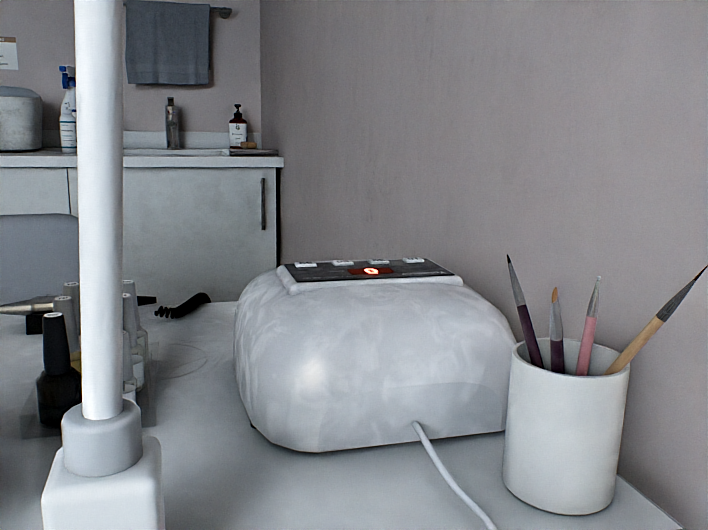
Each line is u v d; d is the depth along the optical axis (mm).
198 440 440
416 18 865
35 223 1000
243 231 1990
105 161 233
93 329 252
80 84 225
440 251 818
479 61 694
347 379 417
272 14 2050
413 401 430
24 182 1796
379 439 430
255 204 1980
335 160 1329
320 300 457
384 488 388
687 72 416
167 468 405
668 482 447
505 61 640
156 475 271
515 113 626
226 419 472
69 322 484
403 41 916
